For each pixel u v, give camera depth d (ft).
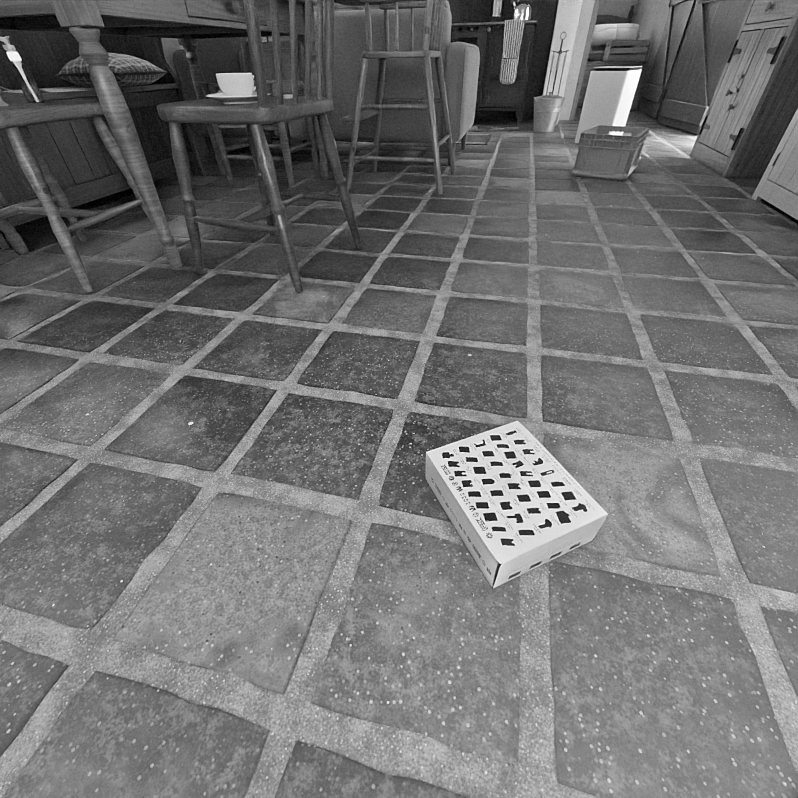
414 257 4.603
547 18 12.678
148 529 1.955
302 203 6.386
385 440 2.399
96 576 1.779
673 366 2.927
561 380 2.807
